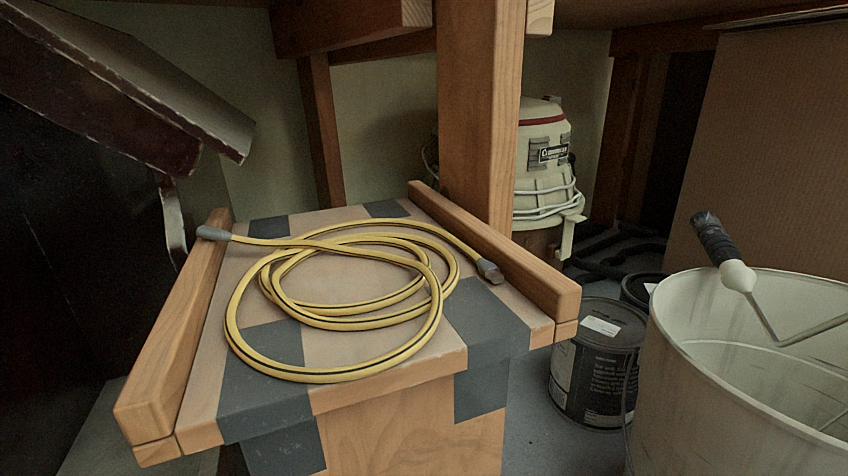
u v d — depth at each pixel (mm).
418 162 1065
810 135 632
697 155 829
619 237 1387
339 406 208
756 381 524
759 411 293
